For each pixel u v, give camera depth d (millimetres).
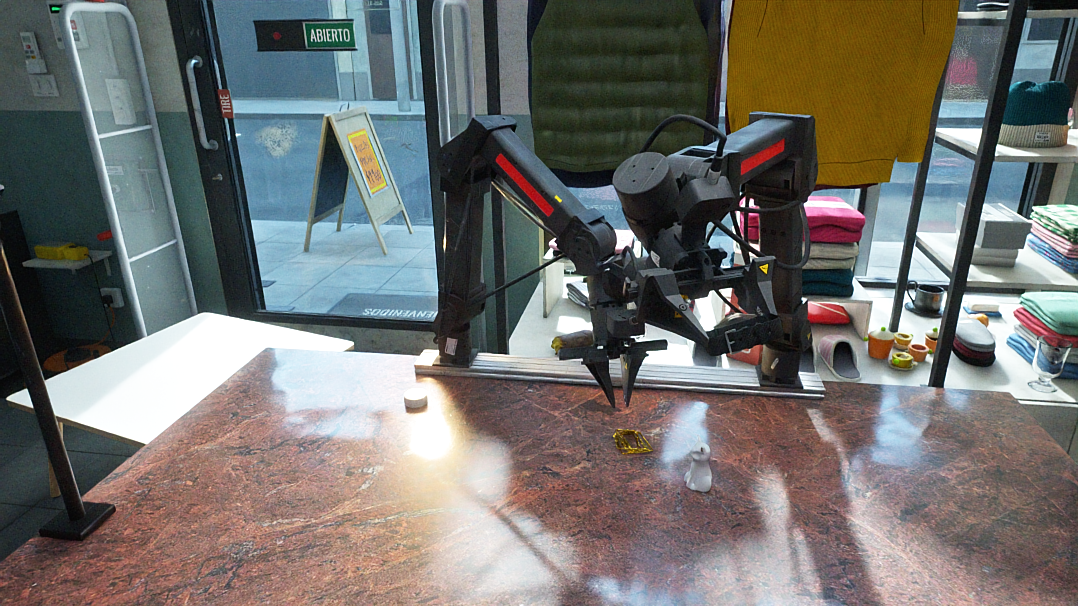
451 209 1151
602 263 1047
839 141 1943
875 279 2699
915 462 1007
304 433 1102
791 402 1168
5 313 792
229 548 862
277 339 2546
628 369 1052
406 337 3017
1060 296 2102
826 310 2395
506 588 794
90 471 2453
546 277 2410
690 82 1957
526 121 2588
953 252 2022
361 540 871
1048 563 819
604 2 1911
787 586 791
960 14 1943
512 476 989
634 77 1957
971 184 1740
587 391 1213
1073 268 1841
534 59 2011
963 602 766
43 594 798
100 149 2475
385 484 976
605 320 1046
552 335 2322
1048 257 1946
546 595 783
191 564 838
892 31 1827
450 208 1151
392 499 945
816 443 1055
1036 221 2031
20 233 3024
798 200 962
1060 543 850
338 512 922
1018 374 2025
